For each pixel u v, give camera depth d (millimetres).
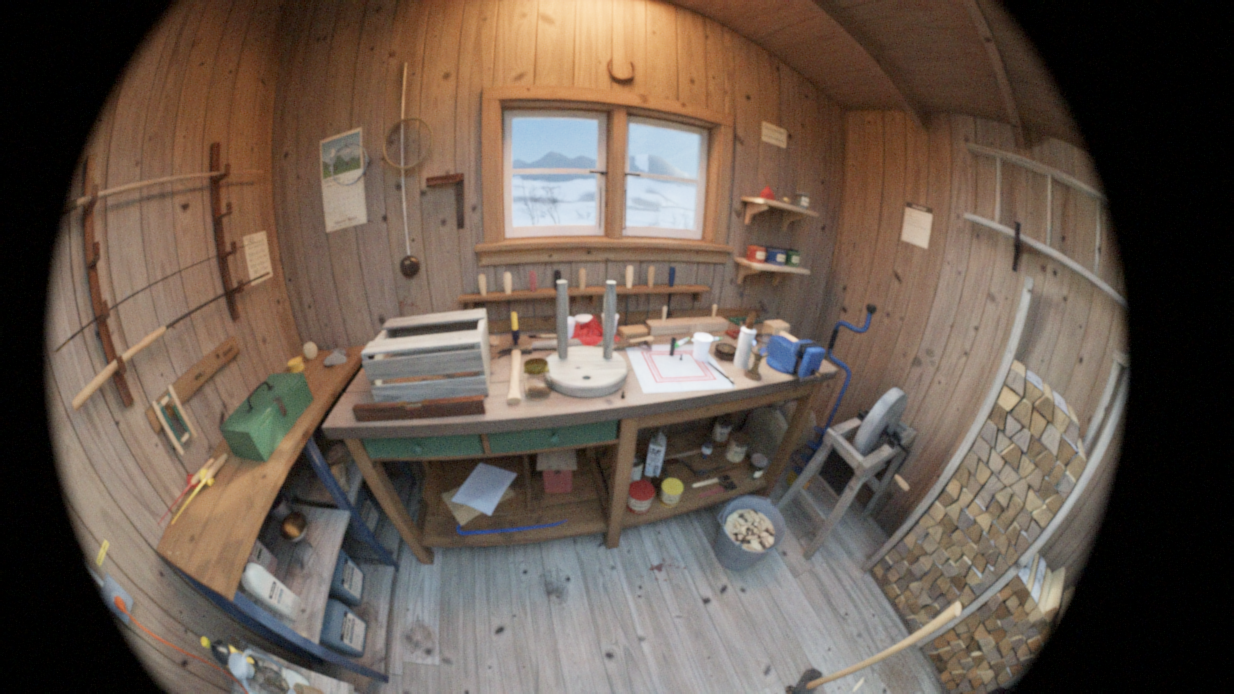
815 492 1483
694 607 1007
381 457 832
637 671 772
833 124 1132
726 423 1690
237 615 286
